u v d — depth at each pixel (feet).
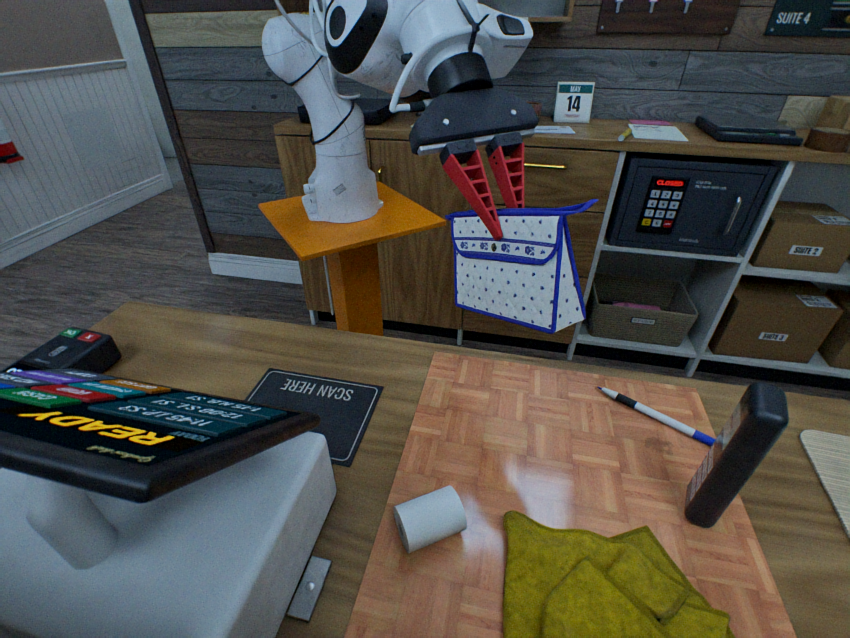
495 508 1.409
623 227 4.624
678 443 1.617
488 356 2.050
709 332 5.086
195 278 7.674
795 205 4.708
